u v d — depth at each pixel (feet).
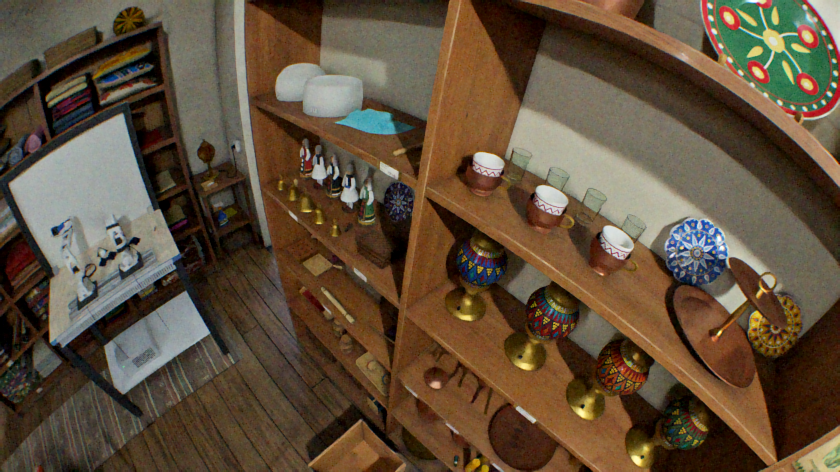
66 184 2.811
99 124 2.813
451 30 1.228
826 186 0.692
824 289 1.122
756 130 1.107
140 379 4.729
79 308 2.932
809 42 0.410
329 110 2.515
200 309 5.109
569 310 2.198
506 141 2.347
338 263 4.867
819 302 1.180
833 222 0.921
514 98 2.011
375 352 4.011
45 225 2.739
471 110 1.770
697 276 1.786
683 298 1.724
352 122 2.510
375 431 6.013
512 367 2.717
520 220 1.892
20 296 2.920
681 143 1.522
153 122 4.809
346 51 2.857
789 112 0.662
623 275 1.756
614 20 0.789
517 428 3.670
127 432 4.603
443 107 1.578
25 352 3.597
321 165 3.660
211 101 5.703
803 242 1.158
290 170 4.045
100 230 3.874
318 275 4.637
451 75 1.441
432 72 2.432
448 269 3.095
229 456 5.053
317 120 2.487
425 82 2.540
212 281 7.496
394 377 3.928
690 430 1.779
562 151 2.143
